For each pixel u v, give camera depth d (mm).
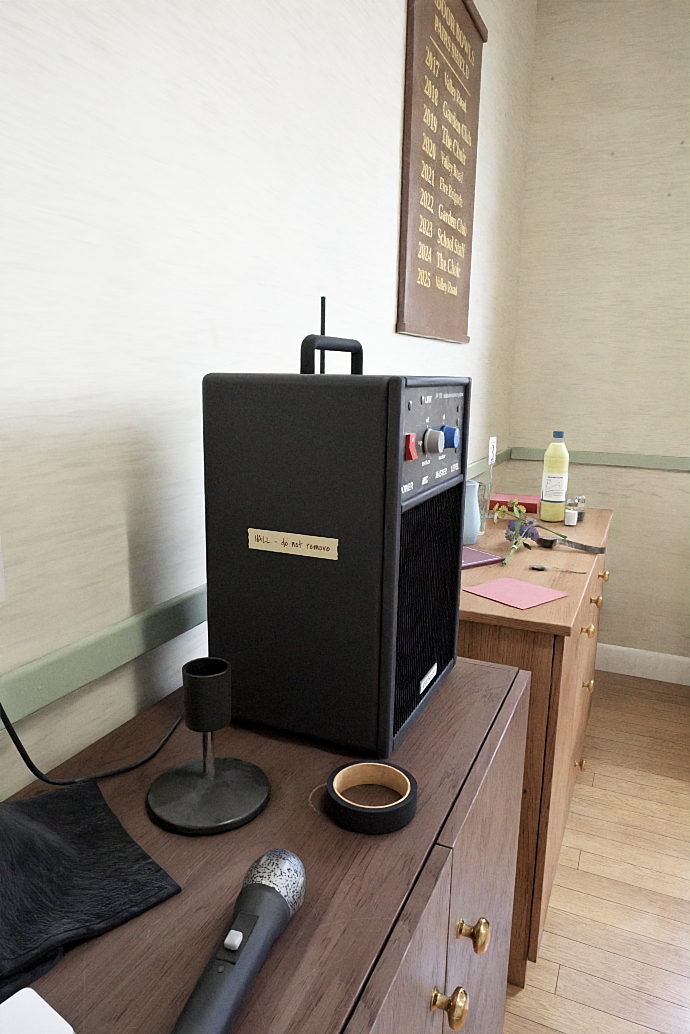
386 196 1566
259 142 1079
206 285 993
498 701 964
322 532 777
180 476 982
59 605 801
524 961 1495
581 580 1611
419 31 1594
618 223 2813
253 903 534
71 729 838
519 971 1505
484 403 2649
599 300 2893
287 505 789
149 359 899
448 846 671
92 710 868
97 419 826
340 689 804
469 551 1818
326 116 1270
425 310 1834
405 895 603
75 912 568
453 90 1862
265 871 559
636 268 2816
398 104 1576
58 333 760
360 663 787
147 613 923
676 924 1694
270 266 1145
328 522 771
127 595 906
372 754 824
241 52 1013
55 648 802
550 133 2854
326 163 1288
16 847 582
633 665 3089
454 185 1957
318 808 721
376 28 1428
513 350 3055
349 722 808
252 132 1059
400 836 680
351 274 1437
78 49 746
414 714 878
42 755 800
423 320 1827
